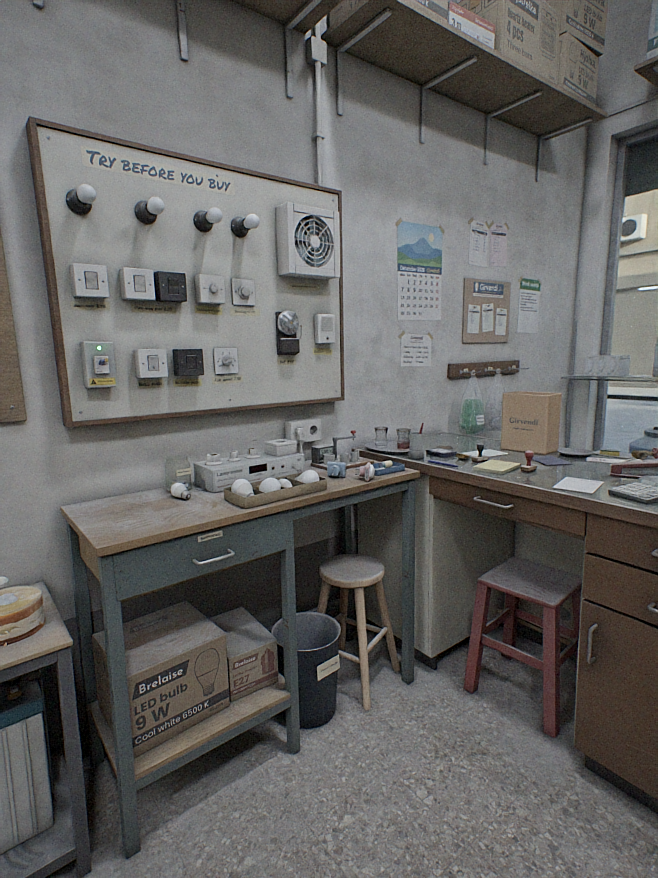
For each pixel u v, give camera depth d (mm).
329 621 1843
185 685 1421
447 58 1972
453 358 2527
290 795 1472
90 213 1405
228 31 1638
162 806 1451
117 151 1429
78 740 1221
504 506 1554
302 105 1832
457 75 2094
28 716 1233
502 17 2006
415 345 2345
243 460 1694
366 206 2067
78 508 1454
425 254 2311
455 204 2394
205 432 1752
